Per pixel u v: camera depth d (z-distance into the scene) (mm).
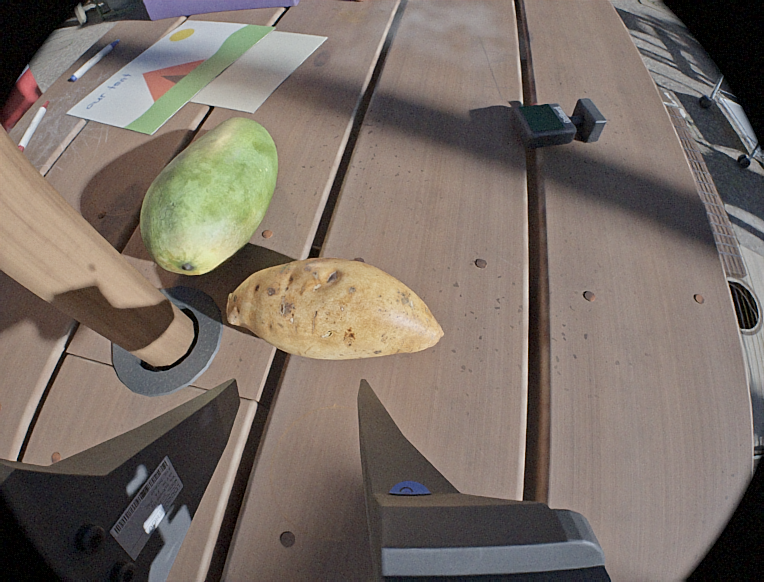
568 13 397
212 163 201
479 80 325
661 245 231
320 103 317
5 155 92
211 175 197
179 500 91
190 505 95
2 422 193
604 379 192
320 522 167
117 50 410
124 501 72
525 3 409
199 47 385
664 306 210
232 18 420
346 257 237
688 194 252
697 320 204
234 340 213
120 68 383
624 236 236
